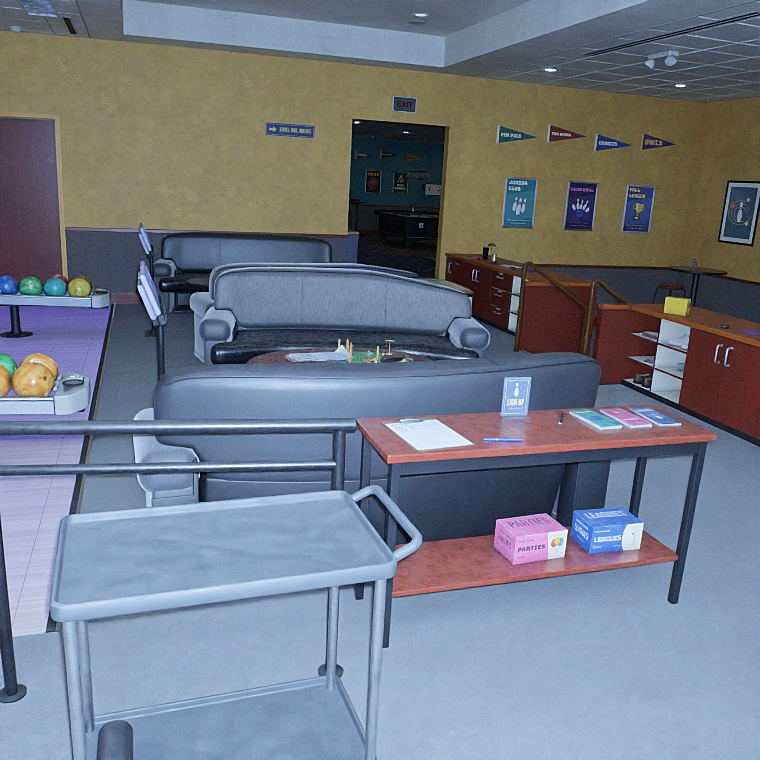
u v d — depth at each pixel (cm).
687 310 596.1
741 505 409.1
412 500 311.0
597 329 640.2
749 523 386.6
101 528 184.5
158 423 216.3
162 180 888.9
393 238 2211.8
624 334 644.7
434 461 252.8
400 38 879.9
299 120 918.3
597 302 1121.3
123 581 161.4
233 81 883.0
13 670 229.1
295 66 899.7
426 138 2095.5
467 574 277.6
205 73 871.3
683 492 423.1
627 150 1067.5
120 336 737.1
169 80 861.6
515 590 310.3
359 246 1882.2
